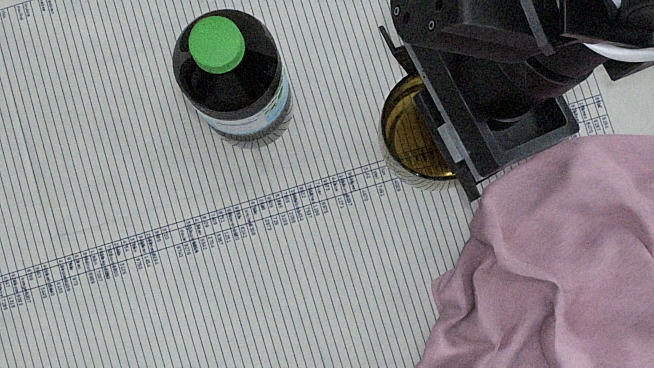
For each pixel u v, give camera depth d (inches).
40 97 30.85
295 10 30.92
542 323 29.01
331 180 30.28
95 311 30.04
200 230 30.22
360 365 29.62
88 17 31.10
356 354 29.66
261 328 29.83
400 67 30.61
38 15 31.15
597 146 29.67
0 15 31.19
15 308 30.12
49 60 30.97
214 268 30.08
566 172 29.19
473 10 18.45
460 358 28.82
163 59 30.87
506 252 28.95
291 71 30.70
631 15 18.42
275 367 29.68
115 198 30.41
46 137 30.70
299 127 30.49
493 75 22.32
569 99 30.34
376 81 30.58
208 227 30.22
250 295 29.95
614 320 28.88
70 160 30.59
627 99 30.29
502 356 28.49
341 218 30.13
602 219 29.41
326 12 30.88
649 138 29.75
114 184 30.46
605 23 19.03
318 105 30.55
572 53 20.76
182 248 30.17
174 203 30.34
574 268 28.97
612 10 18.62
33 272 30.23
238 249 30.12
